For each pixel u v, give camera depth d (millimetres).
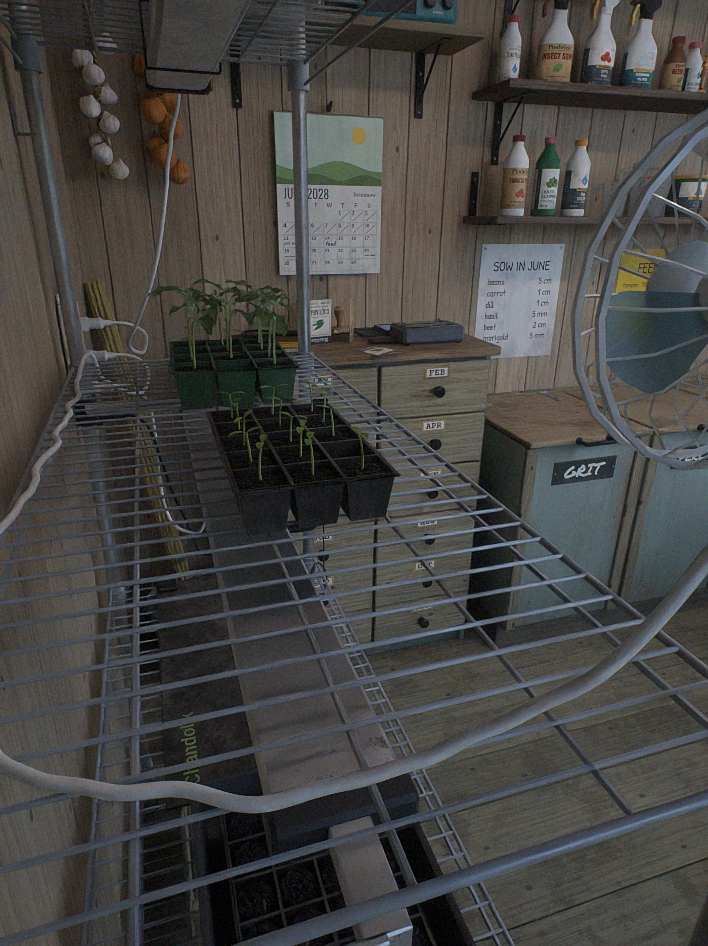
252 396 813
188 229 1630
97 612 391
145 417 769
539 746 1616
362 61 1610
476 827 1401
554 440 1660
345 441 566
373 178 1707
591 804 1459
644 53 1701
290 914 601
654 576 2013
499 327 2019
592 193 1947
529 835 1384
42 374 885
